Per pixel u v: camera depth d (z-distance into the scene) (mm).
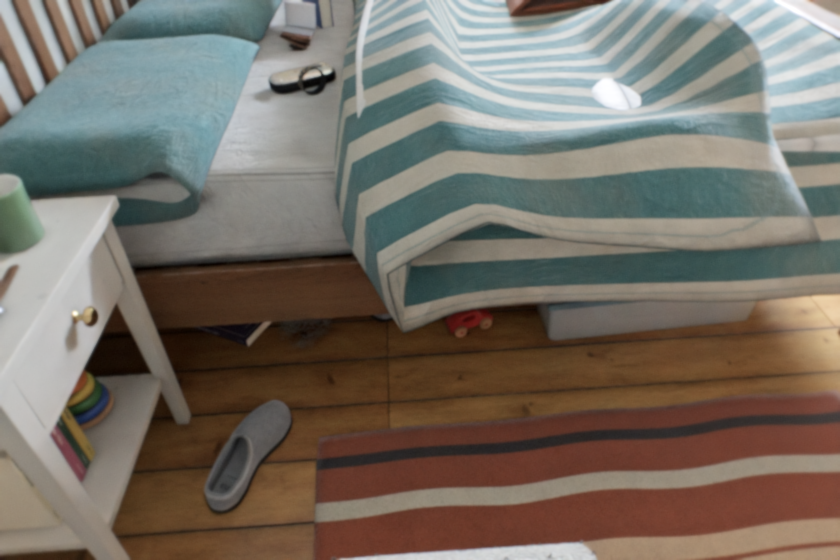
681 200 955
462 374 1490
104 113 1185
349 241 1136
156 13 1710
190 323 1331
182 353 1579
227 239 1228
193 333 1636
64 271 904
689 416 1365
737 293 1140
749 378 1449
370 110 1017
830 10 3462
